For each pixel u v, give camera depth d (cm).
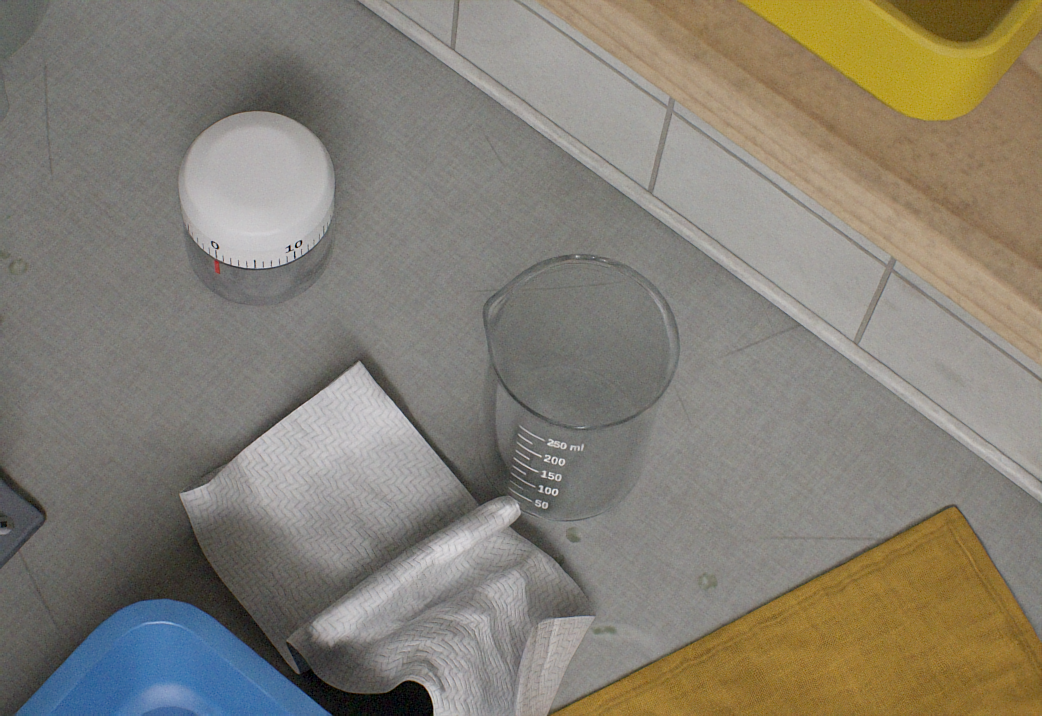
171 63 100.4
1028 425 91.6
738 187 93.5
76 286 95.5
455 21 99.1
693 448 94.3
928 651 90.9
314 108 99.9
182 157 98.4
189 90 99.9
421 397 94.4
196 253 93.7
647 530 92.6
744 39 51.5
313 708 79.6
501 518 86.7
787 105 50.8
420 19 101.0
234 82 100.2
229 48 101.0
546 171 99.4
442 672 84.1
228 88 100.1
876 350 95.5
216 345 94.8
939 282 50.8
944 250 49.8
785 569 92.3
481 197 98.6
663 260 97.9
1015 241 49.7
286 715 79.8
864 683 90.1
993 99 51.3
